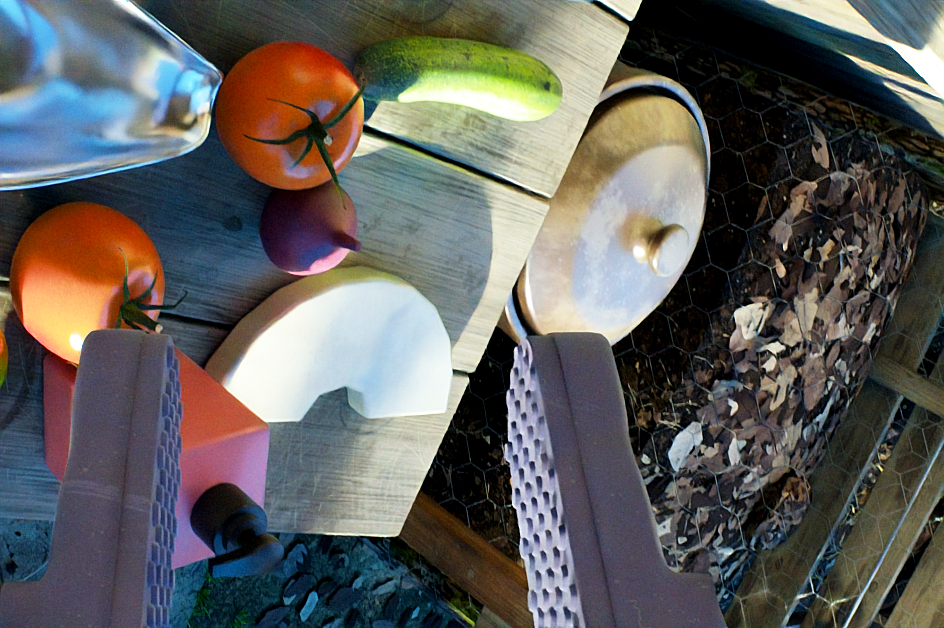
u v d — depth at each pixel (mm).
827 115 1610
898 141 1540
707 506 1846
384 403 879
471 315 943
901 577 3012
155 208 705
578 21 886
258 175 679
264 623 2187
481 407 1917
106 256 610
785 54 1953
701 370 1713
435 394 913
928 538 3163
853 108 1591
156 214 708
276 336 780
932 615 2132
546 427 152
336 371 831
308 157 671
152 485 138
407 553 1952
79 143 564
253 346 771
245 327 777
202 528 629
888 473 2229
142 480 138
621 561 136
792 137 1669
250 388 783
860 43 1553
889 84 1755
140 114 567
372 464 938
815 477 2320
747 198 1681
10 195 636
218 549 628
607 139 1131
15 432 701
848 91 2011
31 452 715
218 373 769
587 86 923
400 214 846
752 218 1672
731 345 1715
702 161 1230
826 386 1907
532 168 920
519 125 890
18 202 641
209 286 758
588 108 935
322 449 892
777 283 1716
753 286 1699
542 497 150
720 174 1713
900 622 2168
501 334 1911
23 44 567
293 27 718
